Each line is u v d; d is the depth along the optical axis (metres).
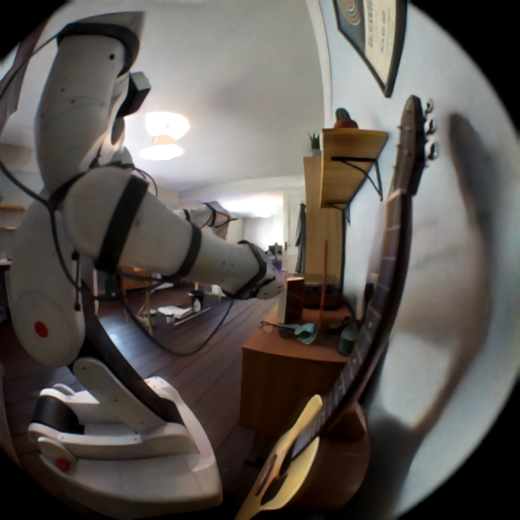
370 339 0.147
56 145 0.074
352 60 0.275
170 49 0.657
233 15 0.391
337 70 0.479
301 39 0.554
